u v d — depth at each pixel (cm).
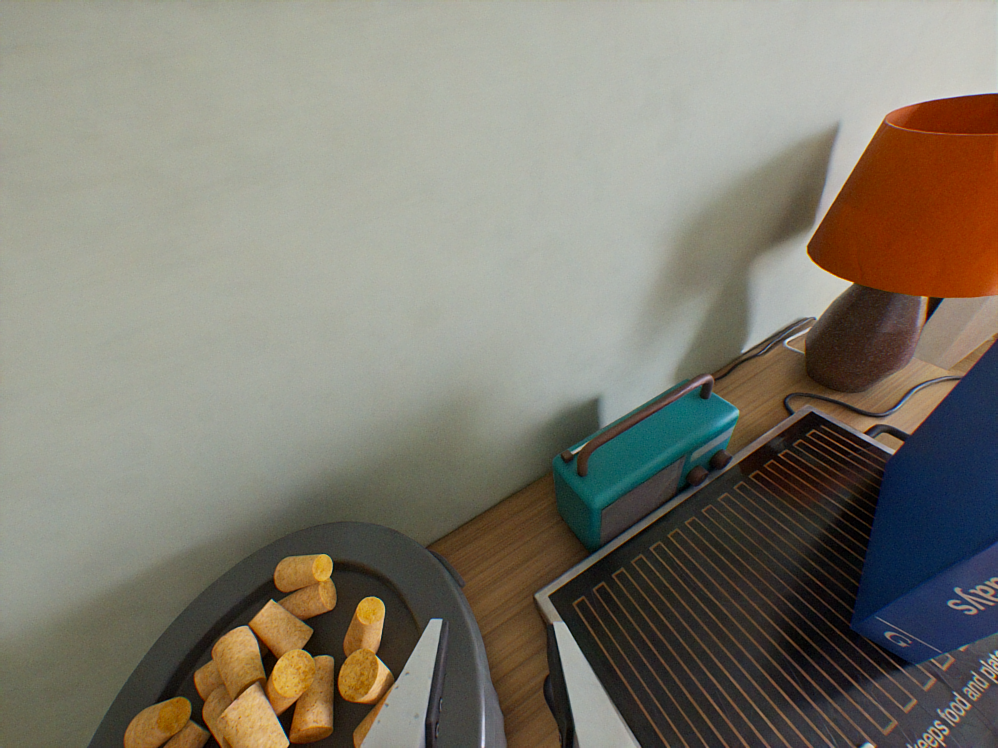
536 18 26.8
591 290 43.9
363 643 24.4
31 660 35.1
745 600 40.0
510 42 26.8
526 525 55.3
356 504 44.5
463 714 21.8
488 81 27.5
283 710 23.1
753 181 47.1
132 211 22.3
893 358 54.7
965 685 32.7
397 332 34.9
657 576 43.1
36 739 40.5
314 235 27.5
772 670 35.6
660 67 33.2
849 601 38.3
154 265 24.1
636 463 44.0
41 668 36.1
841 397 61.2
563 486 46.6
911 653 33.4
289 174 24.9
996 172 36.8
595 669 38.1
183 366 28.0
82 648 37.1
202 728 23.6
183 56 20.1
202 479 33.5
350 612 28.4
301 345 31.3
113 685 41.6
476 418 46.3
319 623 28.3
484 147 29.8
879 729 31.7
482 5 24.9
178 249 24.2
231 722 20.5
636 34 30.7
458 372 41.0
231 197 24.1
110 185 21.3
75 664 37.7
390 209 28.9
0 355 22.9
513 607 47.8
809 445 51.2
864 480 46.6
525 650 44.3
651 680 36.7
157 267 24.2
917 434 42.4
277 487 37.8
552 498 57.7
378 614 24.4
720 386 67.5
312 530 32.6
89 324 24.1
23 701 37.1
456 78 26.4
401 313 34.0
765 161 46.2
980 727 30.8
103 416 27.3
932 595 28.8
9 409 24.5
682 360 62.8
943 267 42.0
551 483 59.6
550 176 33.8
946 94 57.5
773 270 61.1
